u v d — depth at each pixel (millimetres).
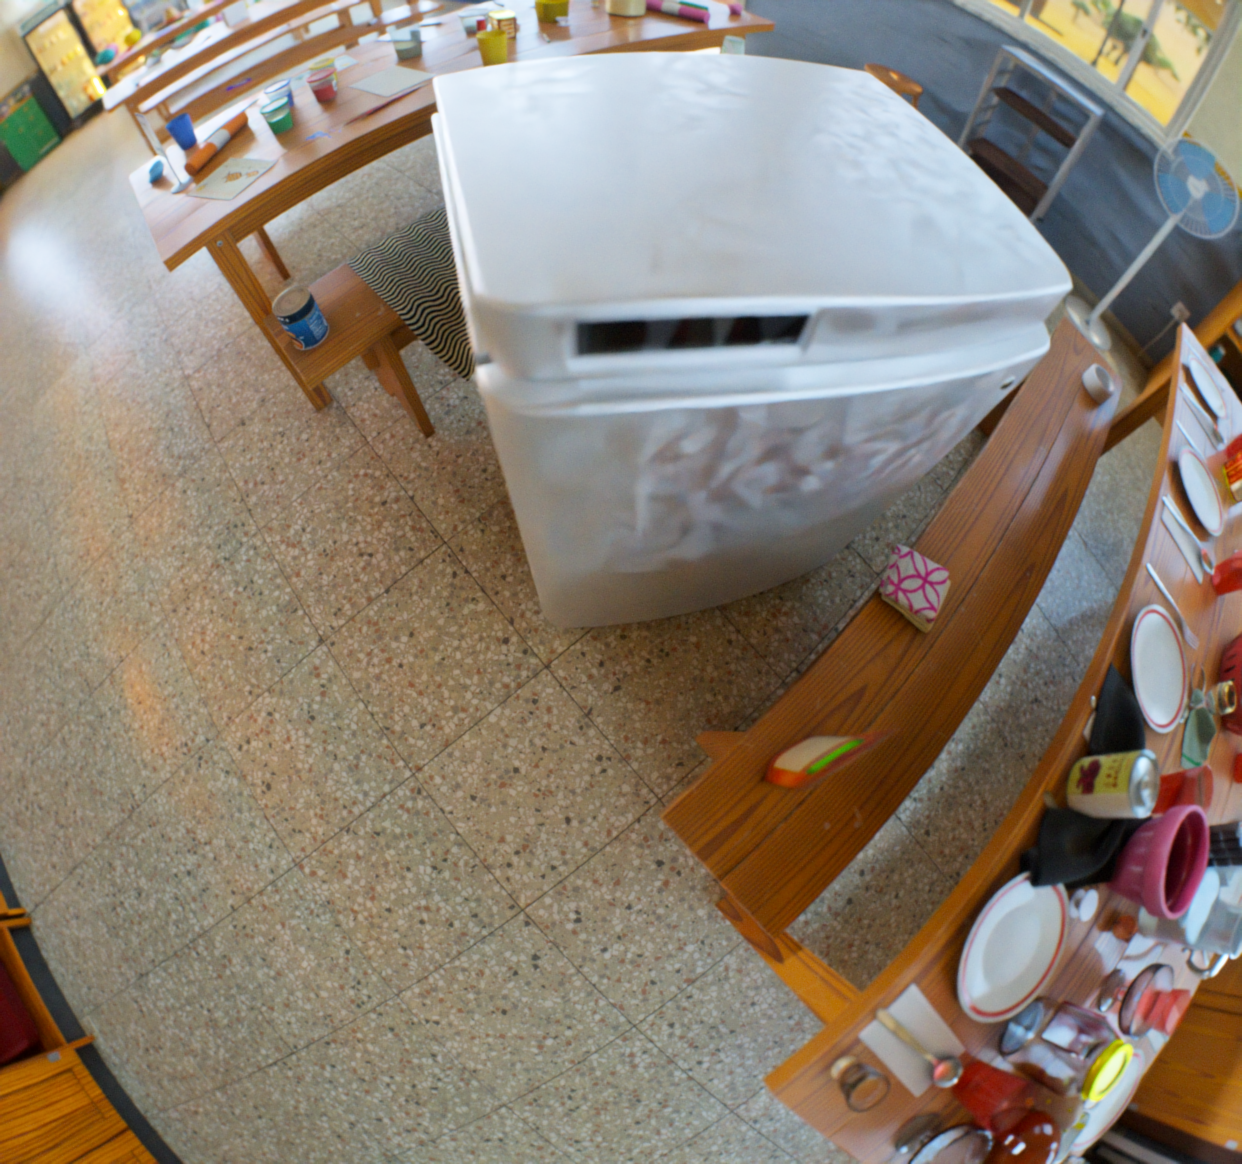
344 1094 911
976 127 1432
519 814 1160
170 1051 911
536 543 765
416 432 1479
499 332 411
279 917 1079
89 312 1855
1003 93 1222
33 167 3223
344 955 1051
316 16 2153
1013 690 1175
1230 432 603
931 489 1371
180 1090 862
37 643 1325
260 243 1629
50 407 1669
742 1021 968
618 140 457
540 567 867
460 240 534
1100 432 924
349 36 1841
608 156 445
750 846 717
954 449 1412
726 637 1269
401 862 1129
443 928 1076
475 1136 876
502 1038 980
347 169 975
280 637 1308
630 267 388
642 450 523
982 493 879
